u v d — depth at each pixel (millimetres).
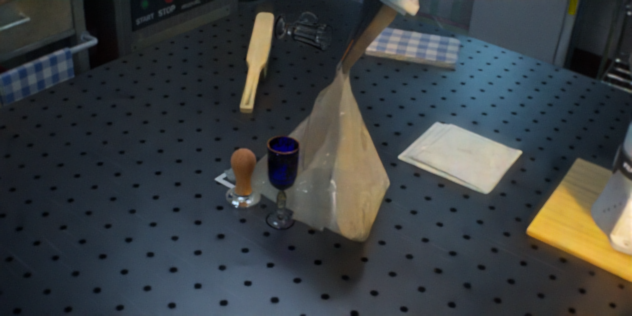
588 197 1137
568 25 2717
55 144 1214
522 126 1362
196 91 1417
